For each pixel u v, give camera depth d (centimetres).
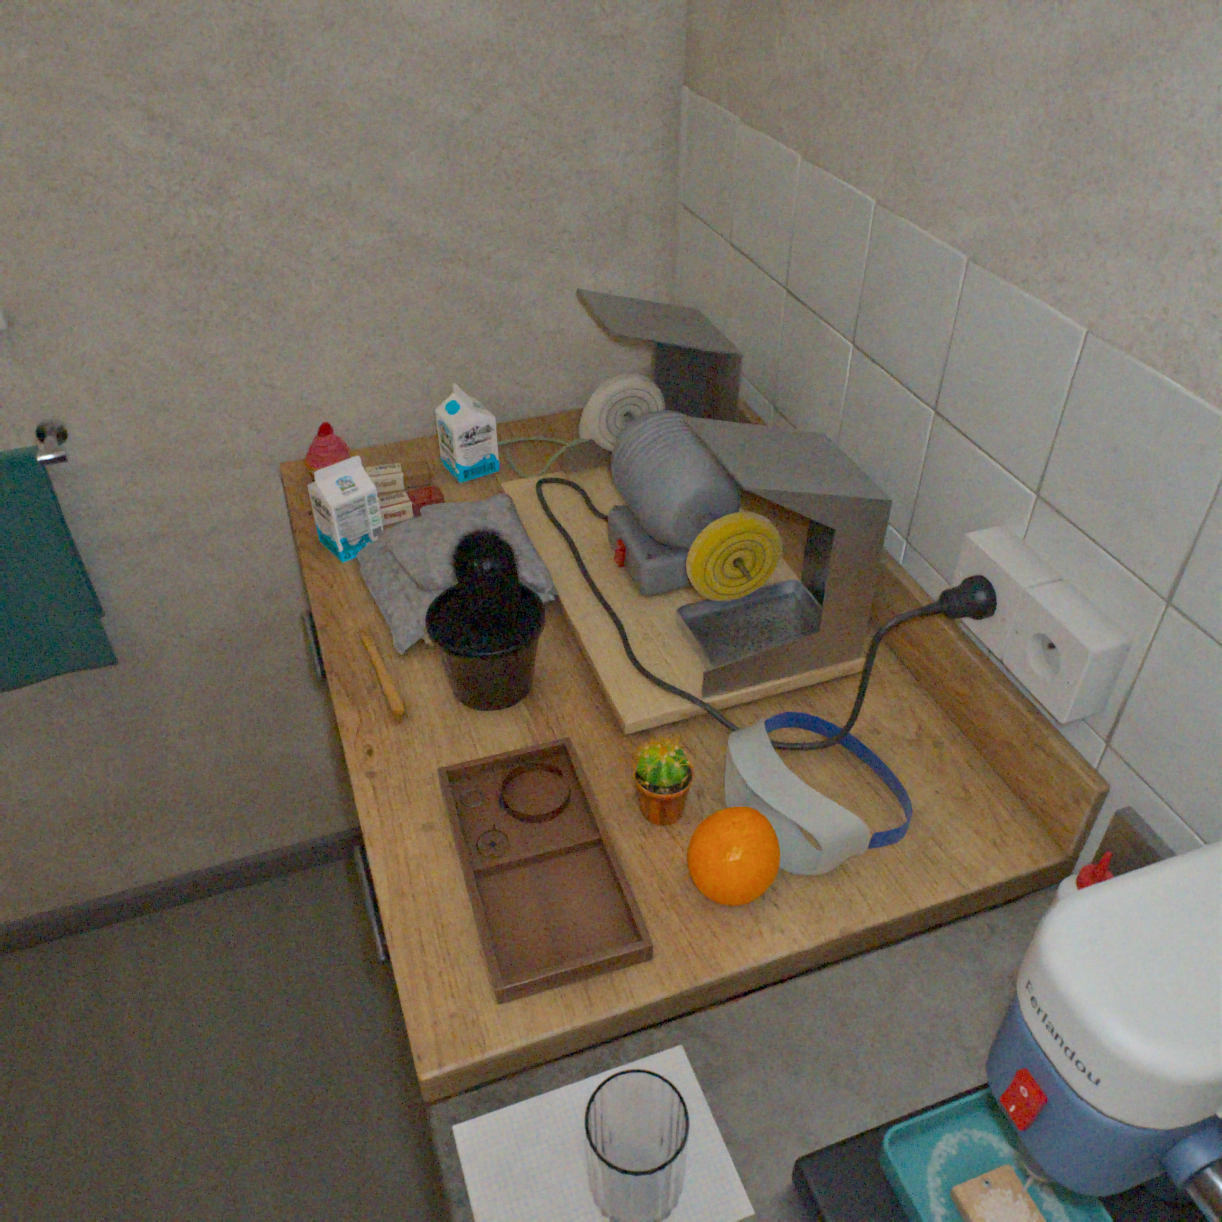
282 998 180.6
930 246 95.4
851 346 111.9
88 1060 172.3
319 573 125.6
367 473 137.9
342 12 118.9
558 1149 74.2
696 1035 80.7
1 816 170.1
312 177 128.3
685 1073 78.3
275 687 173.5
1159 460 75.8
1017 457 90.4
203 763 177.9
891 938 90.9
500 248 141.8
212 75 118.3
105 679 161.3
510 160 135.2
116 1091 168.3
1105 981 47.1
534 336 151.3
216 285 132.0
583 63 131.2
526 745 104.0
